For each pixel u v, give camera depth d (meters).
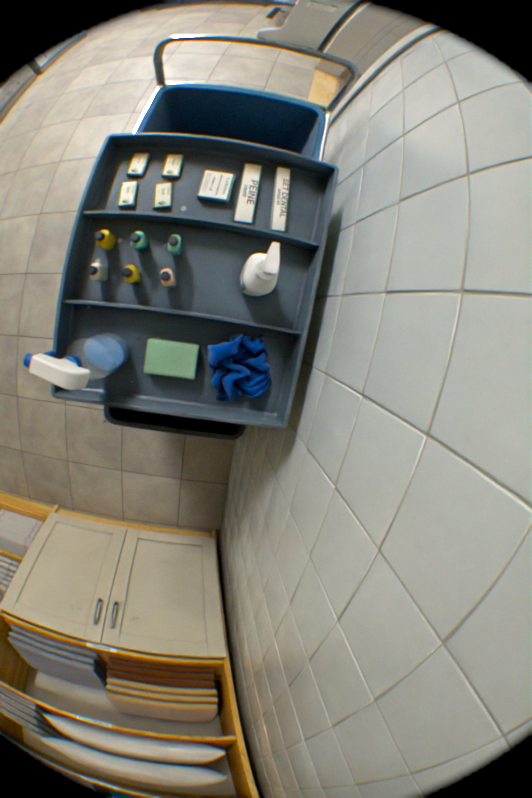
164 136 0.386
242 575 1.003
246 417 0.608
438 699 0.144
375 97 0.366
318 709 0.316
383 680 0.227
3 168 0.793
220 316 0.572
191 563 1.384
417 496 0.281
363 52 0.685
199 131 0.629
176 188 0.473
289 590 0.564
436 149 0.242
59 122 0.790
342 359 0.503
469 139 0.180
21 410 1.297
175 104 0.470
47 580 0.956
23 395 1.278
